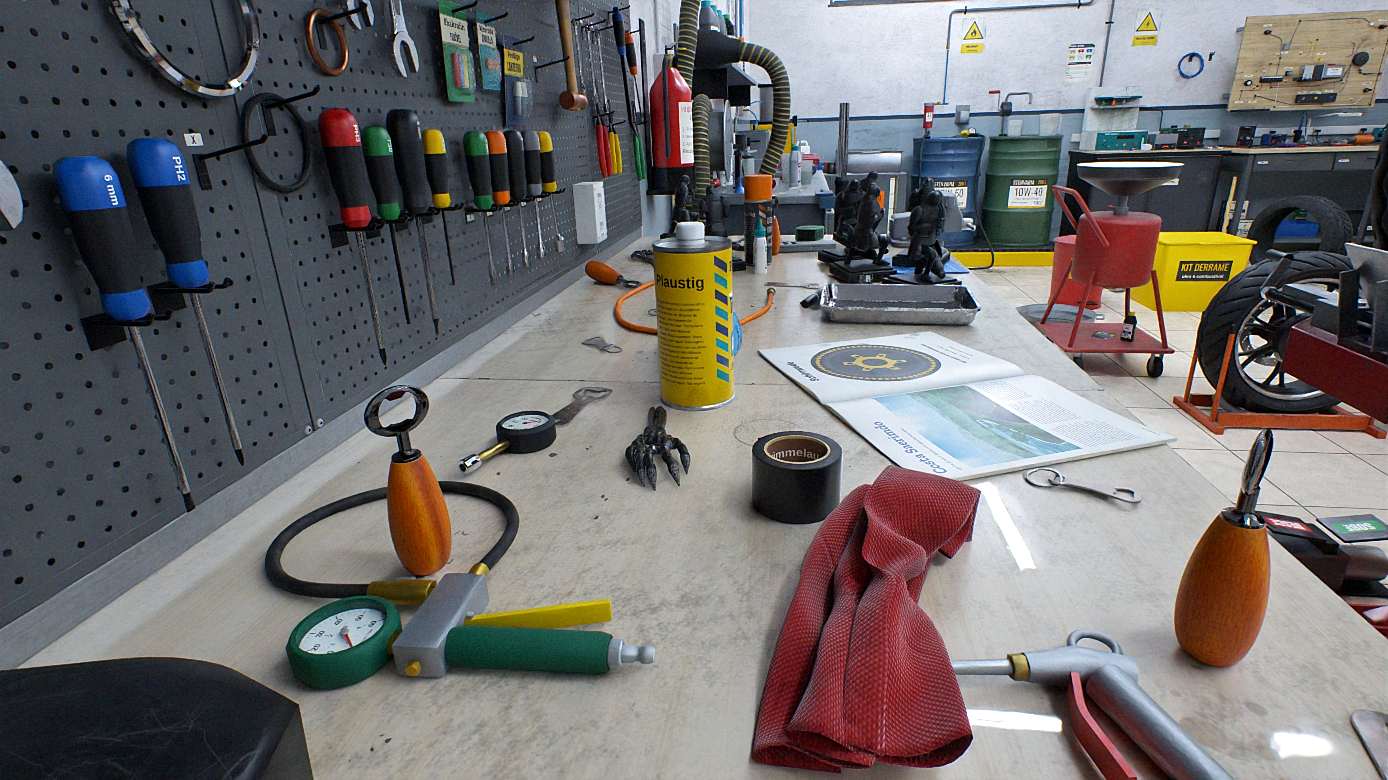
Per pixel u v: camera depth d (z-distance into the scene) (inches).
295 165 26.11
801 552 20.87
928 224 49.72
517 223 46.52
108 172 17.56
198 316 20.87
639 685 16.07
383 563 21.00
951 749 13.41
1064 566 19.82
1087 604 18.25
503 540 21.12
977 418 29.45
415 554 19.74
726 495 24.23
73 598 18.53
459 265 38.75
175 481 21.32
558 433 29.66
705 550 21.12
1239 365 107.01
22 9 16.93
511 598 19.23
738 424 29.97
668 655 16.96
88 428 18.68
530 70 48.25
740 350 39.85
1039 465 25.37
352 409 29.96
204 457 22.34
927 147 229.30
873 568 17.01
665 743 14.54
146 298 18.78
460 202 38.73
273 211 25.06
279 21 25.19
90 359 18.70
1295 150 210.59
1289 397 107.56
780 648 15.85
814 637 16.16
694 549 21.19
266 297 24.80
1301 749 13.93
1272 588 18.63
